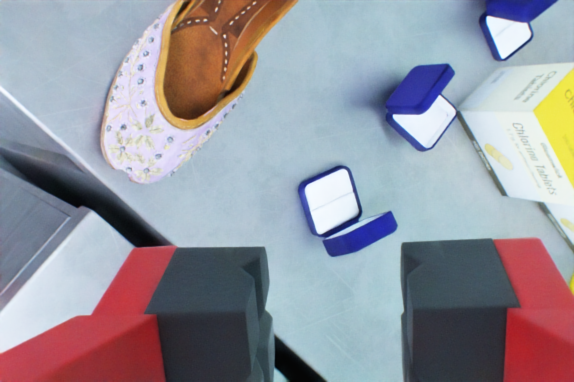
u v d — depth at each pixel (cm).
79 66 53.8
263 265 8.0
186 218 59.0
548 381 6.1
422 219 70.6
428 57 69.0
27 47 52.0
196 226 59.5
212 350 6.8
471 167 73.0
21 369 5.8
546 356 6.0
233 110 60.0
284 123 62.4
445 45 69.8
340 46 64.3
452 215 72.4
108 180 55.7
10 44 51.4
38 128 54.3
